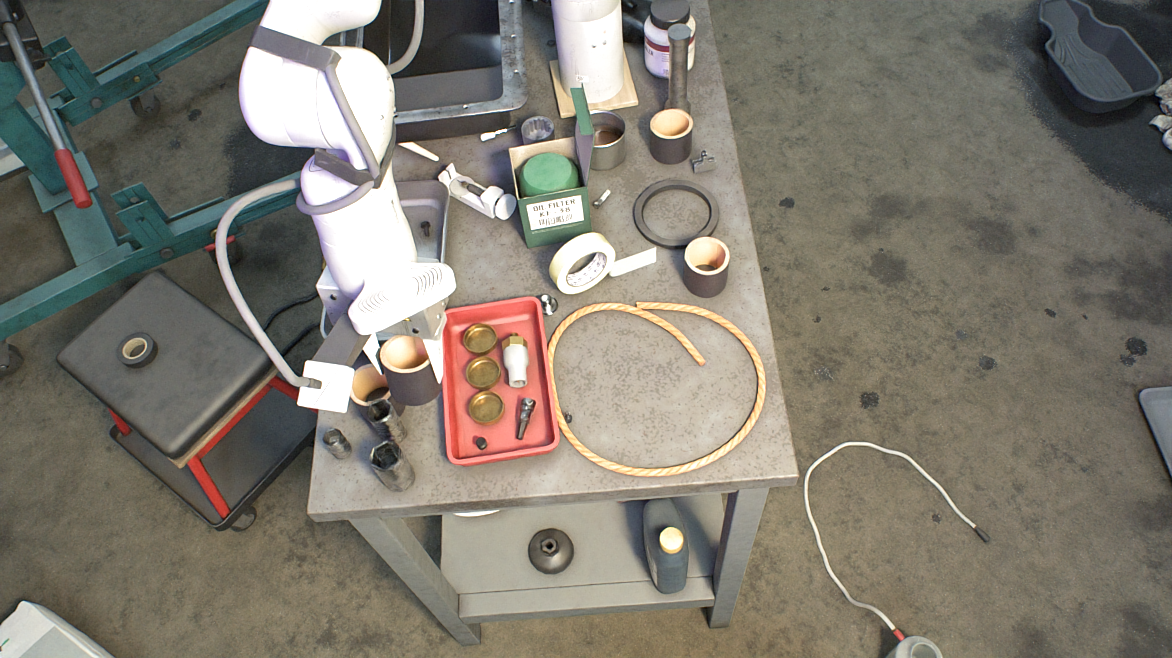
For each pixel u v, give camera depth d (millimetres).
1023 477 1764
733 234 1135
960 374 1890
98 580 1804
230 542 1823
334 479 1003
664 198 1174
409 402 884
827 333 1966
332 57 581
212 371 1571
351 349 705
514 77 1135
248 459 1807
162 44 2386
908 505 1753
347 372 690
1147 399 1815
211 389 1552
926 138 2231
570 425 1015
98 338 1627
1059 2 2349
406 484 981
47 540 1857
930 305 1982
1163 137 2151
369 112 598
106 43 2670
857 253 2069
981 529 1705
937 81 2328
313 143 616
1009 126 2230
